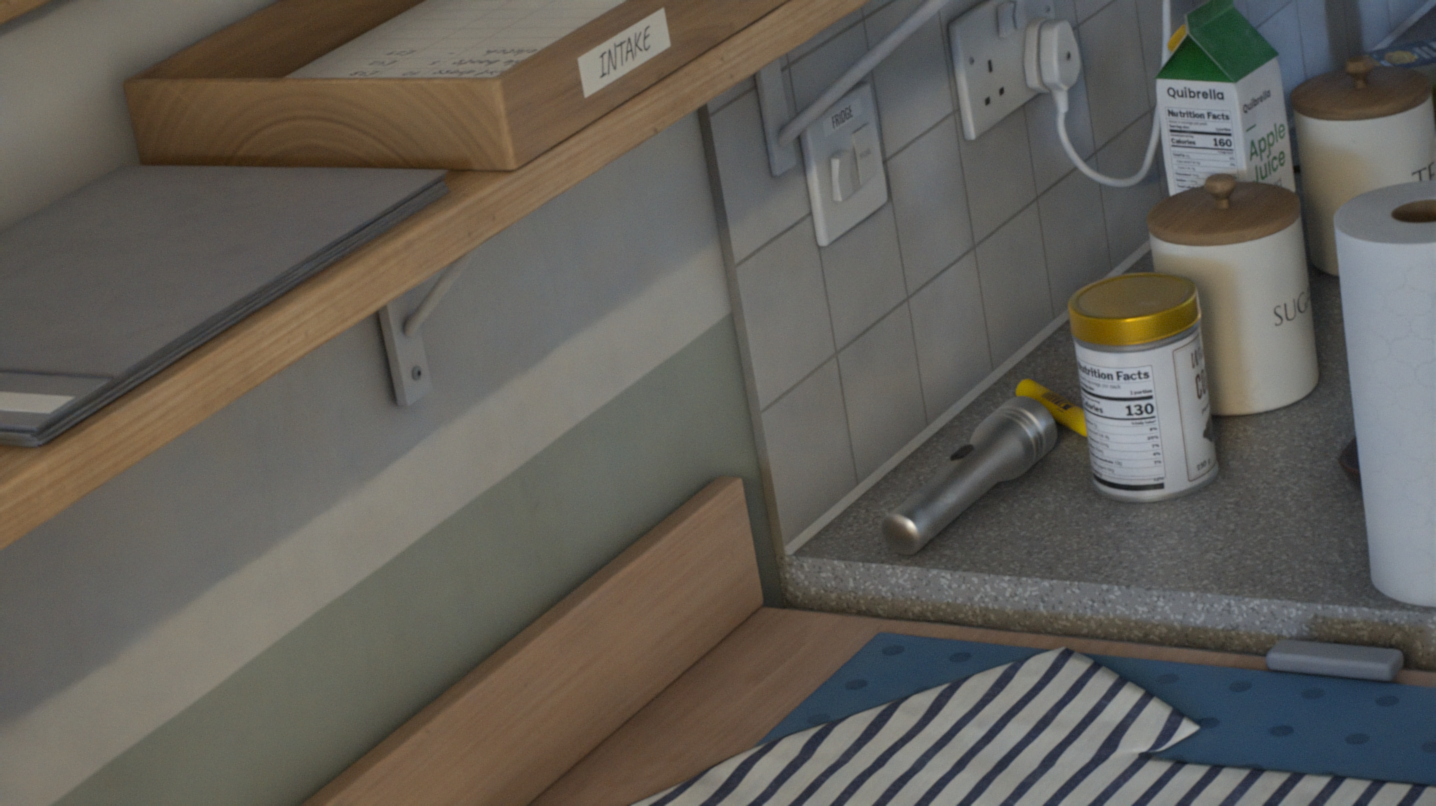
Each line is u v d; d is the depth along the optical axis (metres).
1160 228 2.382
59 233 1.648
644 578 2.155
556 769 2.089
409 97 1.662
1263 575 2.166
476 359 2.036
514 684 2.048
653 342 2.188
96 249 1.614
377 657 1.975
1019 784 1.972
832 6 1.884
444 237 1.611
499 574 2.067
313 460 1.917
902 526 2.272
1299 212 2.382
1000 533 2.292
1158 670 2.082
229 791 1.874
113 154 1.767
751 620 2.257
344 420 1.938
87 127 1.750
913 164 2.428
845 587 2.302
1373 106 2.550
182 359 1.482
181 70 1.783
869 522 2.344
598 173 2.127
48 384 1.450
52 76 1.726
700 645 2.213
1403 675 2.031
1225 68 2.484
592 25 1.697
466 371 2.028
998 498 2.345
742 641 2.230
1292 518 2.236
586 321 2.126
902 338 2.430
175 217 1.639
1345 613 2.108
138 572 1.803
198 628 1.845
